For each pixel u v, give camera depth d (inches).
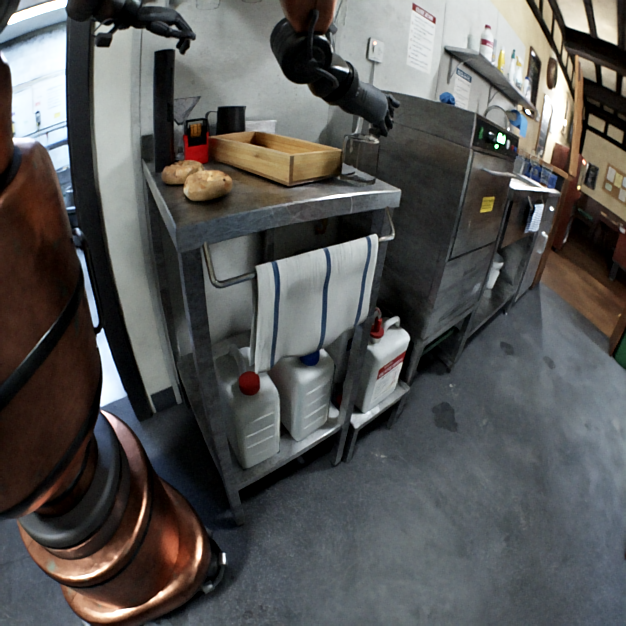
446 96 31.47
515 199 43.39
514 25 56.82
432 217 36.28
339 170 23.48
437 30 43.97
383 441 48.02
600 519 31.84
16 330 7.40
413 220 38.94
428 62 46.82
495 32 53.48
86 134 22.65
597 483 37.92
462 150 29.98
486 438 48.81
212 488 38.59
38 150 8.21
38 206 8.12
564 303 94.55
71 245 11.68
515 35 59.06
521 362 65.71
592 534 30.19
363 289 23.63
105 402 45.12
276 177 20.70
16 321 7.38
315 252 19.43
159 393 44.97
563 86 105.08
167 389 45.73
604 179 179.49
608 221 169.63
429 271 38.87
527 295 93.64
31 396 8.31
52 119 96.53
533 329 77.59
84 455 14.96
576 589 23.85
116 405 45.31
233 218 16.28
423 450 46.95
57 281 9.96
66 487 12.78
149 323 39.10
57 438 10.02
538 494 38.94
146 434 42.72
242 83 31.83
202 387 20.78
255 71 31.92
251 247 44.59
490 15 49.37
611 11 43.11
